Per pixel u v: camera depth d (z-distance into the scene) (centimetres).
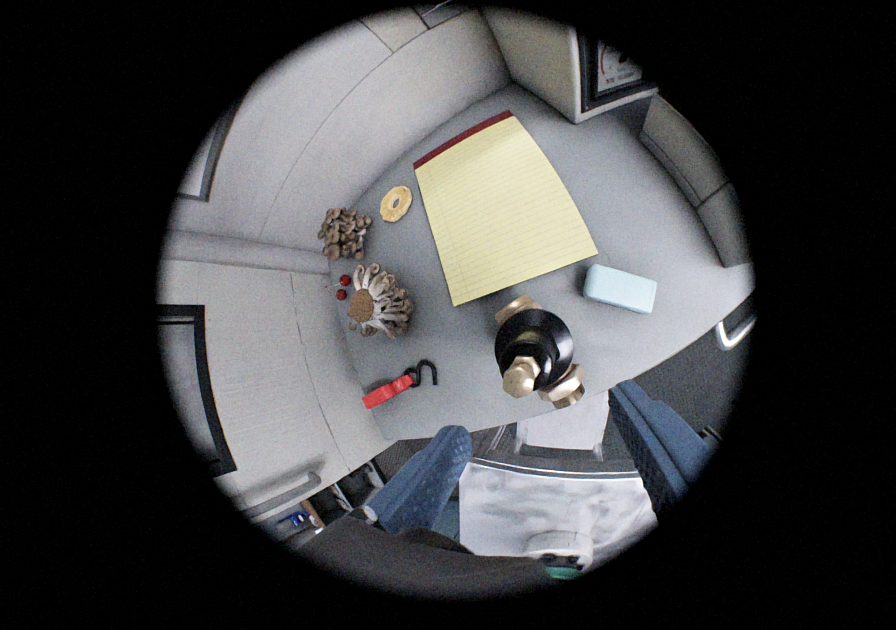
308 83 14.7
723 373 46.4
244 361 23.6
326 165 31.1
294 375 31.4
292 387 29.9
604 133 19.6
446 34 14.6
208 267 21.3
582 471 22.3
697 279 14.9
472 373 29.2
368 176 39.1
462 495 29.3
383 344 37.5
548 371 12.1
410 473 5.3
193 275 18.0
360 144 30.6
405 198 34.6
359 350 40.9
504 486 25.9
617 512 16.2
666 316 17.3
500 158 26.6
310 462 24.8
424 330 33.1
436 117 31.3
